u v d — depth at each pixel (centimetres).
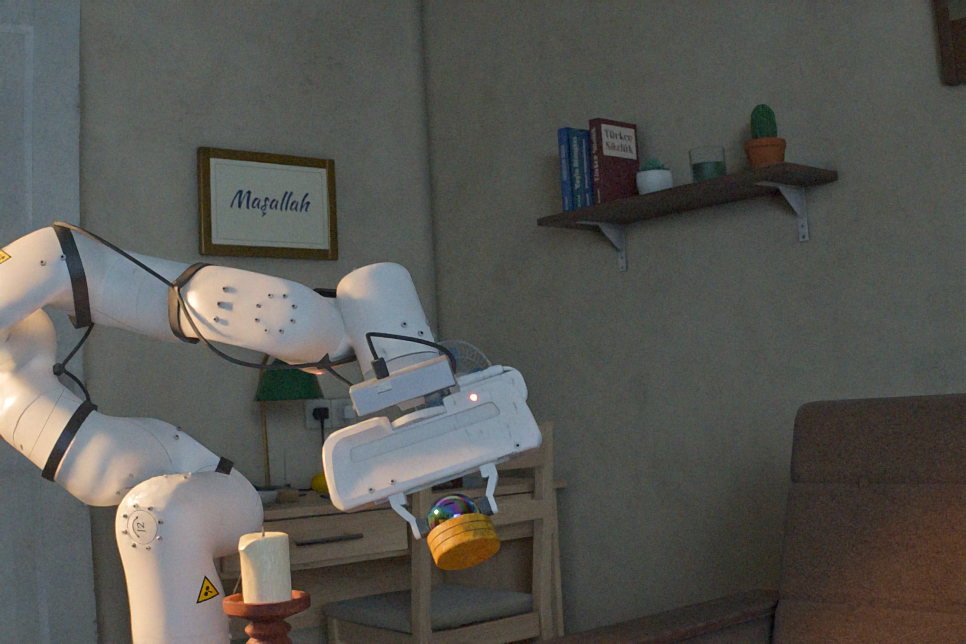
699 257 263.9
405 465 103.7
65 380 250.0
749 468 252.4
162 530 104.5
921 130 218.7
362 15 334.5
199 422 290.4
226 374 296.6
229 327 104.1
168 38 293.8
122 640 271.2
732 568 255.7
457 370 304.8
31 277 107.8
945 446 164.1
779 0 245.0
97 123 279.5
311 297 104.2
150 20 290.8
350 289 107.5
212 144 299.7
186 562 105.2
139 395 280.7
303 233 312.9
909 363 221.3
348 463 104.2
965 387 211.6
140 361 281.7
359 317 106.7
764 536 248.9
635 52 279.2
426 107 346.3
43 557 244.3
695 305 264.9
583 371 293.8
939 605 158.3
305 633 303.8
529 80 309.8
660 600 272.5
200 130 297.8
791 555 180.5
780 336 246.1
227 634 109.1
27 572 243.0
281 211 309.1
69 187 254.7
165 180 290.2
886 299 225.4
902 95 221.8
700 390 263.7
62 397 113.7
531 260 309.3
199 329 105.6
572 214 269.7
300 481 307.6
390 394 98.3
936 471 164.3
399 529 261.4
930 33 216.4
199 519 106.3
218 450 293.1
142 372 281.8
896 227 223.5
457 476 106.1
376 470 103.8
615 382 284.9
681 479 267.9
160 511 104.7
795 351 243.0
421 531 102.9
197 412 290.3
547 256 304.4
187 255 292.5
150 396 282.5
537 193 307.4
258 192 305.1
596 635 166.5
